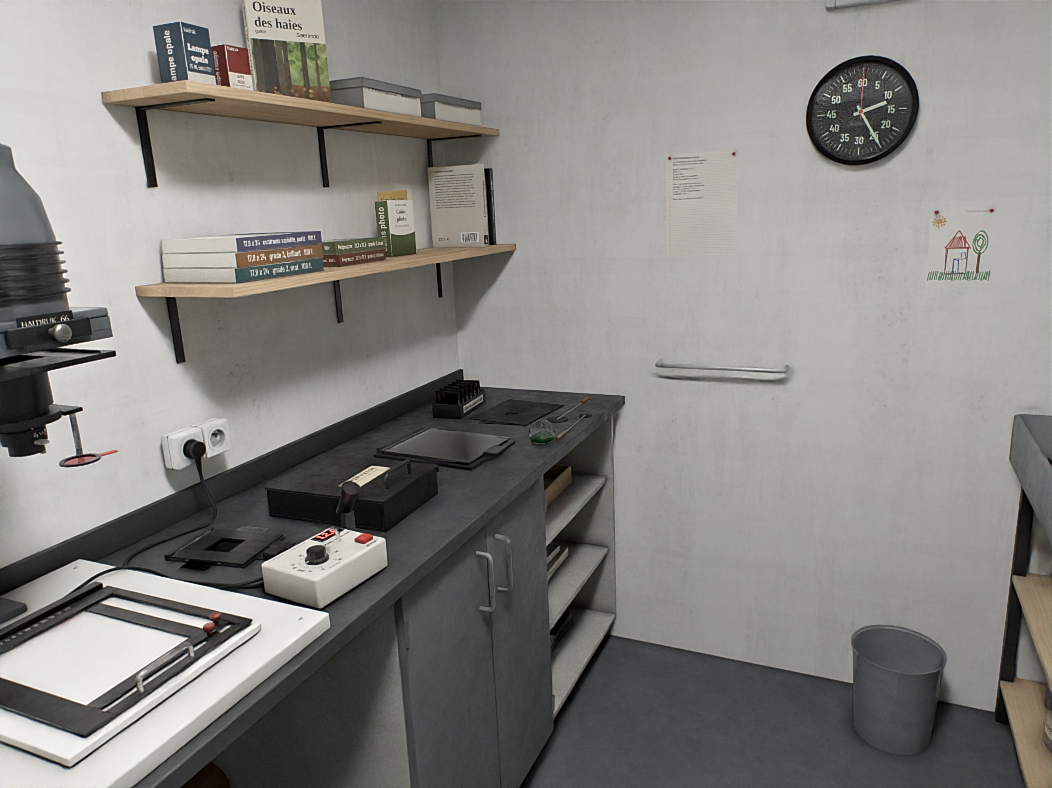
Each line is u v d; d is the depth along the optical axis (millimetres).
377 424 2255
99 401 1451
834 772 2045
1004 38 1863
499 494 1685
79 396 1414
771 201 2166
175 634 1100
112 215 1453
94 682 995
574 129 2349
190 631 1098
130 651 1062
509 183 2479
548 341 2557
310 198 1956
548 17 2300
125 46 1458
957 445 2121
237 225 1738
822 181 2101
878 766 2059
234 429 1766
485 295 2613
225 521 1606
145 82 1501
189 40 1428
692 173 2235
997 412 2062
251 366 1803
